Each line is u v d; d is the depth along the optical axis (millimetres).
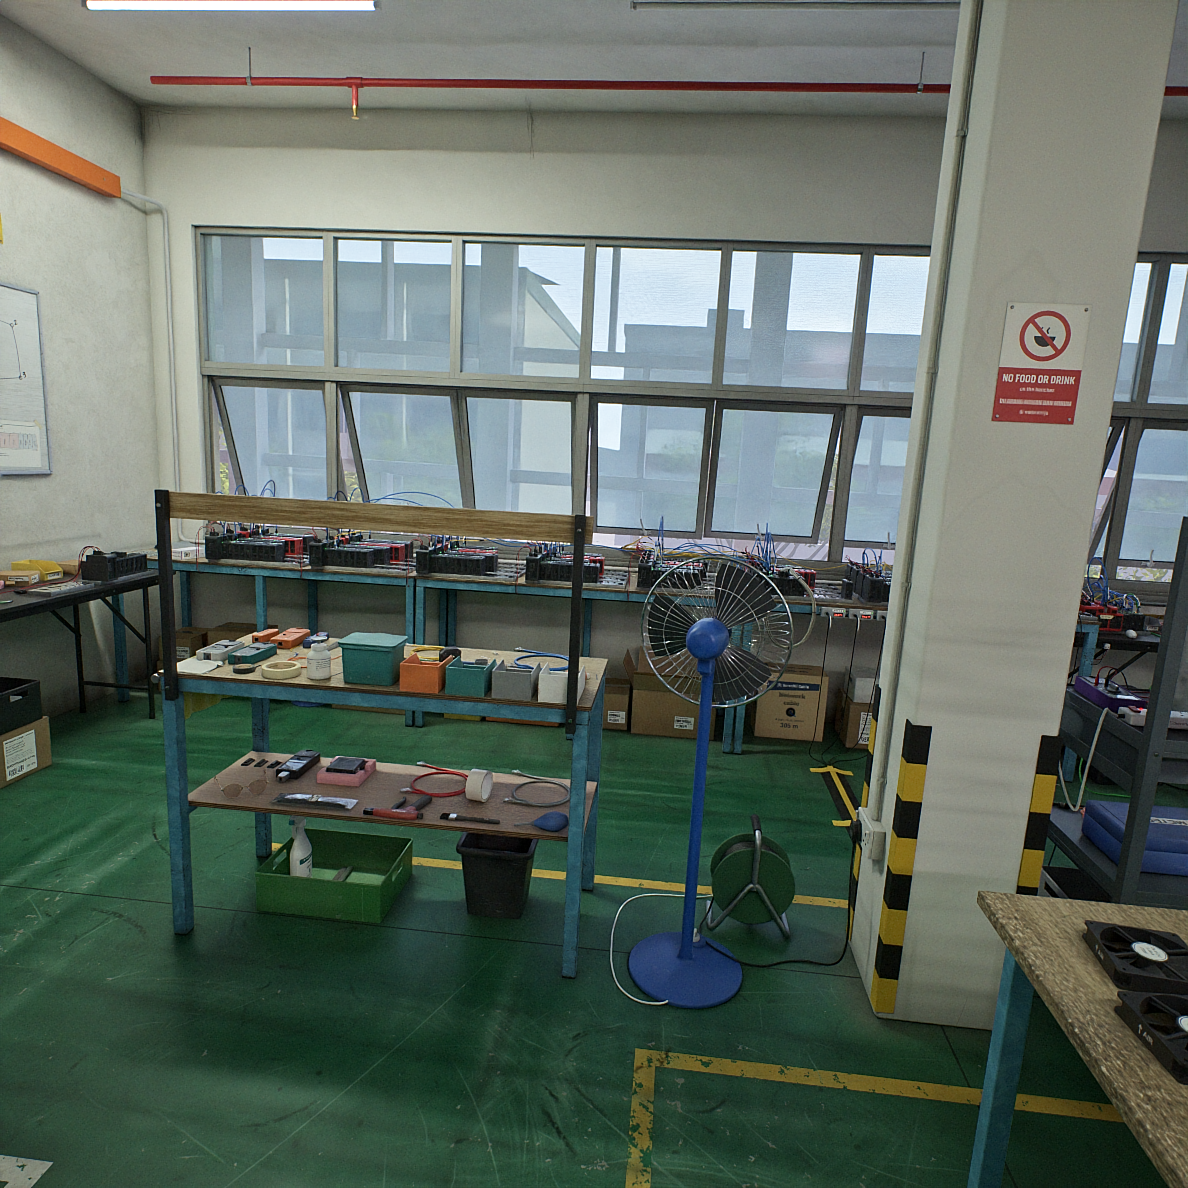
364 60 3630
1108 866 2031
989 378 1773
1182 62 3280
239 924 2346
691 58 3457
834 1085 1853
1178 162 3832
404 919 2414
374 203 4237
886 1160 1659
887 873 2038
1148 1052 900
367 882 2598
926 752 1933
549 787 2474
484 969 2201
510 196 4163
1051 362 1753
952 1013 2053
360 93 3975
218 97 4110
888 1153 1676
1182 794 3712
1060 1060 1971
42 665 3854
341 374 4451
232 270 5746
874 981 2088
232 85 3960
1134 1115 811
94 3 3105
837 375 5556
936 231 2012
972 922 2004
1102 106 1658
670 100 3872
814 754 3979
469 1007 2048
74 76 3804
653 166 4068
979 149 1743
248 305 5779
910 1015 2066
